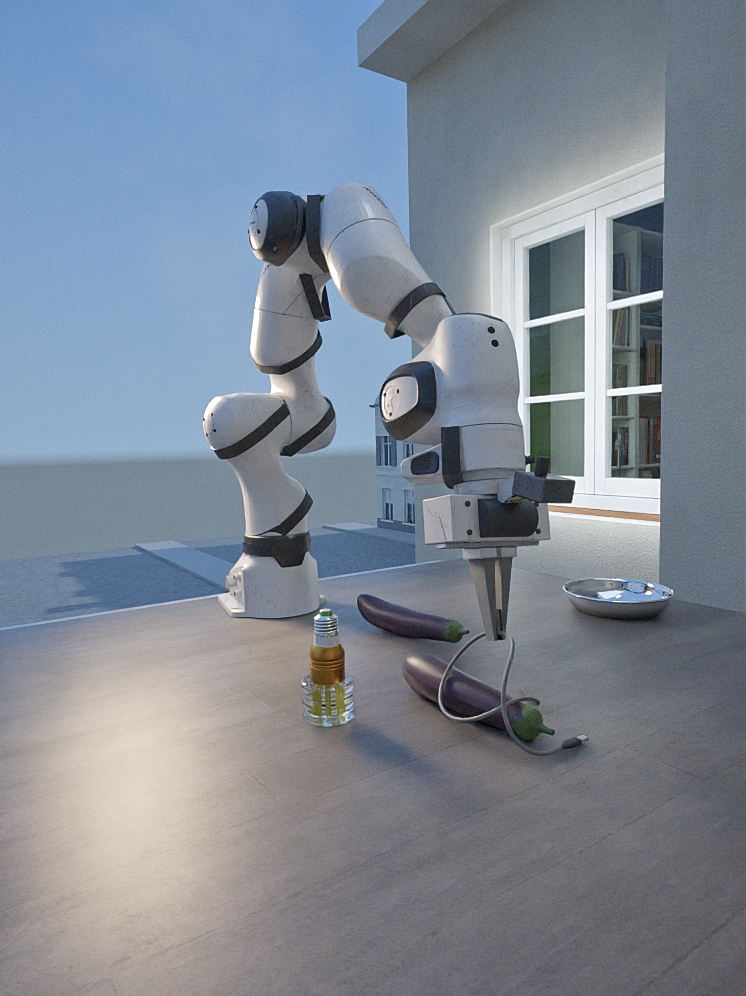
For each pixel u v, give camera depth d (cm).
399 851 47.3
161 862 46.7
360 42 321.0
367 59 318.8
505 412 67.0
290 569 113.3
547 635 98.4
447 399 69.1
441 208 323.9
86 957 38.1
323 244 88.8
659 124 225.4
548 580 136.7
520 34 274.4
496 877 44.2
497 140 289.3
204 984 36.0
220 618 112.9
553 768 58.7
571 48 253.6
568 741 62.0
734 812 51.1
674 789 54.7
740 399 174.7
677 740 63.4
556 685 78.4
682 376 187.9
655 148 227.2
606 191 251.6
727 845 47.0
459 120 308.9
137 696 78.2
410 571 149.9
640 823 50.0
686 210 183.7
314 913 41.3
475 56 297.3
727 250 175.0
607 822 50.2
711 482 182.8
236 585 119.8
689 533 189.3
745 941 38.1
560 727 66.9
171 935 39.7
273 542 111.9
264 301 105.9
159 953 38.3
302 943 38.8
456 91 309.3
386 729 67.5
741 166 170.6
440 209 324.5
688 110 181.3
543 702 73.4
